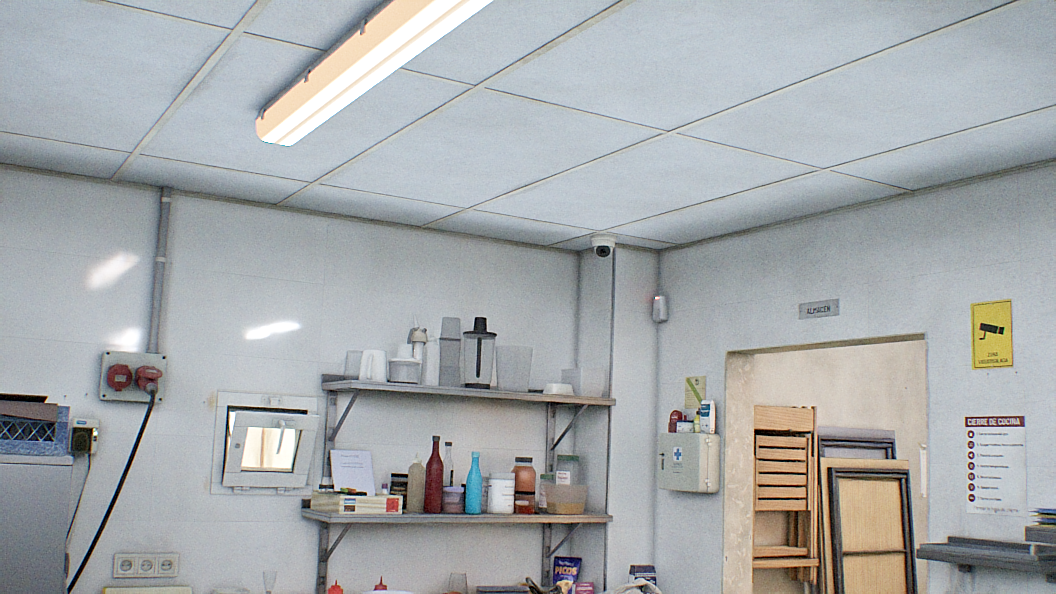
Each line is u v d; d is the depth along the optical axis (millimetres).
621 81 2582
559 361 4694
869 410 5705
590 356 4644
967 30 2182
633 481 4500
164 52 2488
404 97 2762
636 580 4245
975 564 2970
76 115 3006
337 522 3743
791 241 3993
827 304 3798
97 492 3637
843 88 2564
